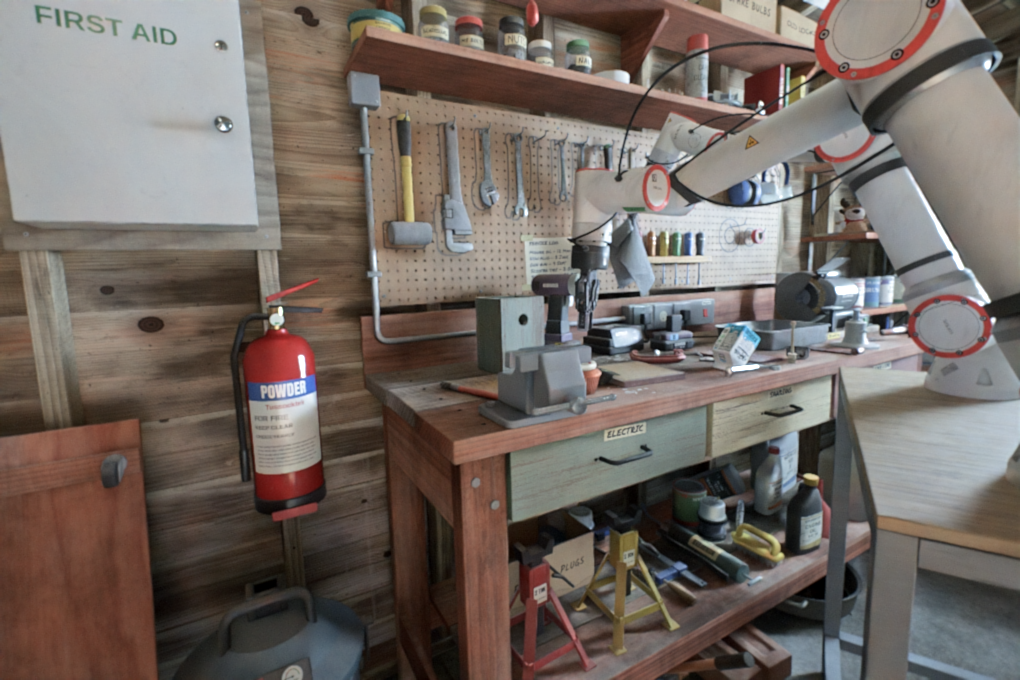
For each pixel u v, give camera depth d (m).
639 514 1.189
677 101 1.403
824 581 1.725
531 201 1.440
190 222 0.908
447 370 1.267
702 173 0.846
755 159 0.783
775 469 1.686
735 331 1.191
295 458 1.040
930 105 0.496
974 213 0.481
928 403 0.920
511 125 1.384
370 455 1.392
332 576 1.376
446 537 1.437
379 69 1.125
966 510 0.527
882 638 0.534
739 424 1.148
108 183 0.843
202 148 0.906
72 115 0.812
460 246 1.278
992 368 0.938
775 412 1.218
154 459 1.135
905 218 0.920
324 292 1.290
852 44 0.530
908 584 0.516
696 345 1.557
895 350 1.442
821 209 2.318
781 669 1.336
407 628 1.229
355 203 1.304
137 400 1.109
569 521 1.437
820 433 2.445
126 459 0.968
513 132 1.388
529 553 1.040
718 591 1.307
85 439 0.960
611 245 1.542
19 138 0.783
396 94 1.214
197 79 0.892
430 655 1.342
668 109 1.467
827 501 1.695
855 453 0.786
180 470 1.165
